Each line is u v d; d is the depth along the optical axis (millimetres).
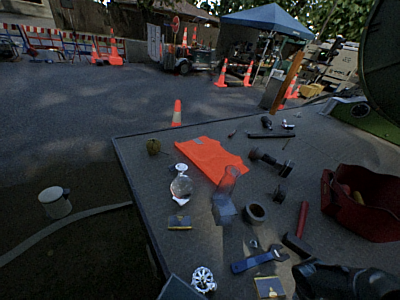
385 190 882
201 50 6495
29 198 1633
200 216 713
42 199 1366
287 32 6159
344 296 254
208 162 974
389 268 667
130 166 878
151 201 732
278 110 1966
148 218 669
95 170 2043
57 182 1825
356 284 240
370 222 677
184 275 537
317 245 695
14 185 1715
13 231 1391
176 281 423
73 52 5685
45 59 4961
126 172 825
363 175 950
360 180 964
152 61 7108
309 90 6278
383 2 1639
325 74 8312
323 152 1344
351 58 7427
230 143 1222
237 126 1465
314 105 2433
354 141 1623
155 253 572
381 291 206
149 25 5827
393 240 678
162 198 754
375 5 1644
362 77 1833
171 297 397
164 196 764
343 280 260
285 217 781
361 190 975
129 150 978
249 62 6959
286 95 3250
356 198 913
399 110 1710
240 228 699
